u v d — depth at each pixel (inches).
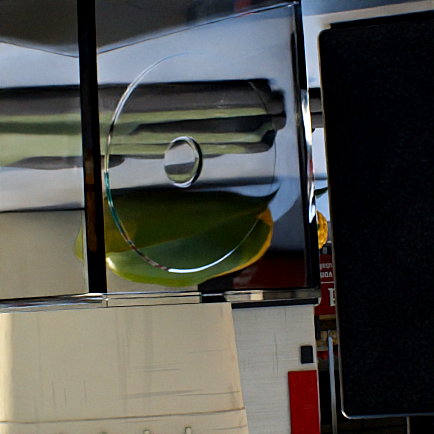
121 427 28.41
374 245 11.05
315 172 24.38
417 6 10.82
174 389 28.81
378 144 11.11
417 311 10.87
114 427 28.39
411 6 10.81
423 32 11.04
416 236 10.93
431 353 10.79
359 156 11.17
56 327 28.64
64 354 28.56
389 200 11.04
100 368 28.63
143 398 28.66
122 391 28.61
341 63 11.29
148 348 28.89
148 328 28.97
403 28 11.11
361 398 10.99
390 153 11.07
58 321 28.67
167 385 28.80
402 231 10.97
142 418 28.53
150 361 28.84
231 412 28.98
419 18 11.08
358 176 11.16
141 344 28.88
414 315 10.88
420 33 11.05
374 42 11.20
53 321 28.65
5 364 28.68
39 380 28.36
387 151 11.08
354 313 11.07
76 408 28.38
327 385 514.85
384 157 11.08
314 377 214.86
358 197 11.14
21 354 28.46
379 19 11.28
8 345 28.65
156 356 28.88
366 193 11.12
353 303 11.08
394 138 11.06
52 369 28.45
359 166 11.16
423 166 10.95
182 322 29.12
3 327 28.92
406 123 11.03
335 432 431.54
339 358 11.10
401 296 10.93
